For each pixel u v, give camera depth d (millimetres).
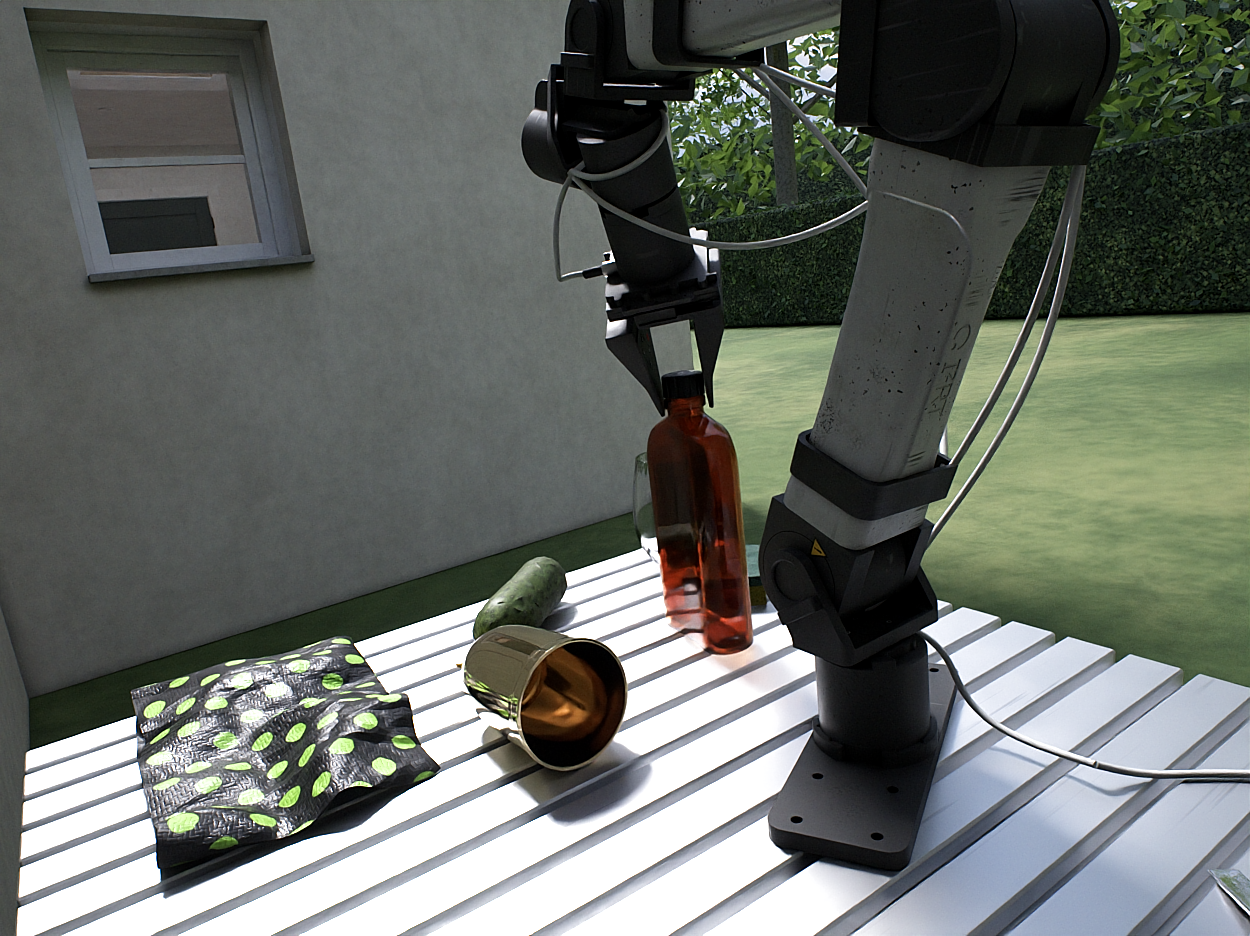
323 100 2964
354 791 522
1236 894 352
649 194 554
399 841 468
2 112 2458
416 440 3305
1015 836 412
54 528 2652
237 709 621
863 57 349
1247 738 464
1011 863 395
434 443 3350
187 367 2816
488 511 3521
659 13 464
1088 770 455
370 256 3121
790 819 430
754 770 493
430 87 3176
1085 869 385
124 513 2759
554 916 398
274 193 3112
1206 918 350
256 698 634
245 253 3107
